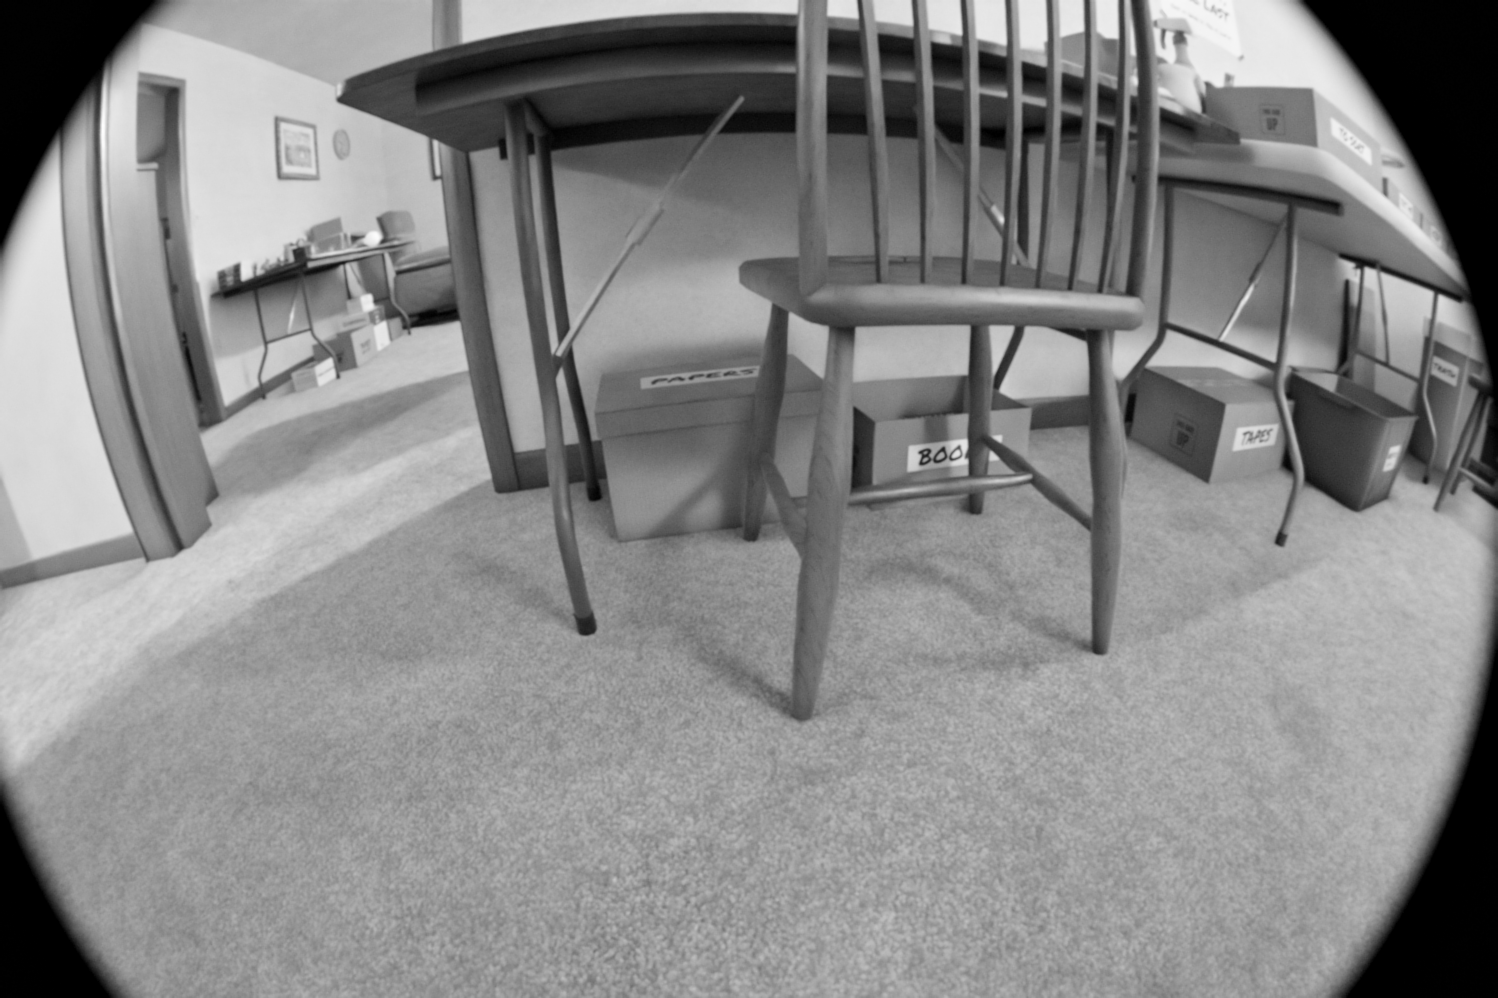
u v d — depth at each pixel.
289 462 1.656
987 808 0.520
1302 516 0.925
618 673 0.750
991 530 0.993
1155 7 0.866
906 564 0.922
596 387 1.203
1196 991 0.280
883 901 0.450
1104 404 0.574
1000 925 0.404
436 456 1.520
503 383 1.163
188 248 2.021
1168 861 0.409
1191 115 0.504
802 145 0.414
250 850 0.459
